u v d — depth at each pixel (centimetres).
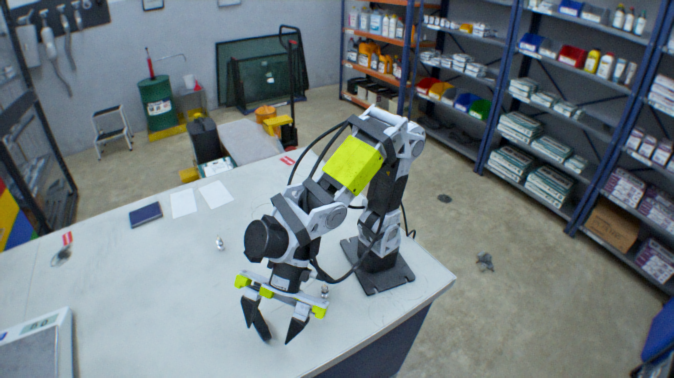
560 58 171.7
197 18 308.4
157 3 271.1
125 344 51.5
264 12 350.0
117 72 286.1
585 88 190.8
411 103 317.0
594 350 128.1
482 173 274.4
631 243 162.3
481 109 270.7
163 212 86.3
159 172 264.4
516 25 188.5
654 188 154.6
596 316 145.9
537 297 162.4
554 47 188.9
